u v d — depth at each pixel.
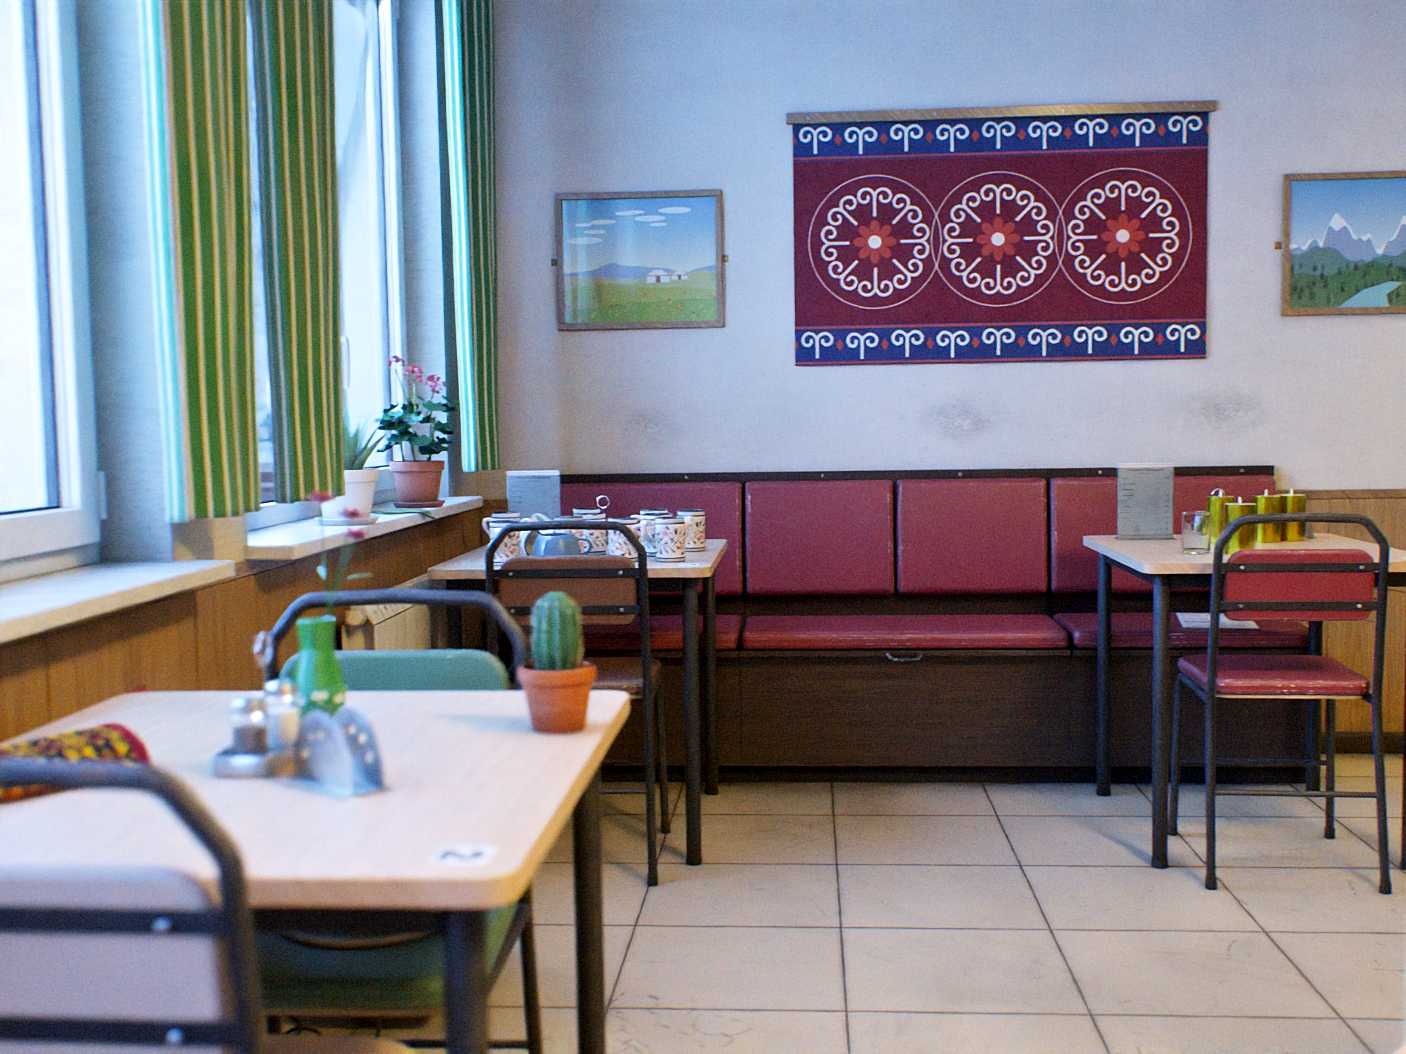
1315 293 4.624
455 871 1.196
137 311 2.490
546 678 1.686
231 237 2.491
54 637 2.117
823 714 4.401
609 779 4.506
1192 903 3.321
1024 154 4.654
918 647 4.313
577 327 4.788
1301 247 4.617
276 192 2.704
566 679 1.688
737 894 3.431
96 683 2.240
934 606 4.762
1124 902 3.335
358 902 1.186
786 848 3.787
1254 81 4.595
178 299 2.329
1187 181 4.625
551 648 1.704
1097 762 4.260
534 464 4.847
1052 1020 2.697
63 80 2.375
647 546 3.843
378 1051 1.493
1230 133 4.612
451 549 4.469
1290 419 4.666
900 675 4.376
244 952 1.081
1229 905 3.304
